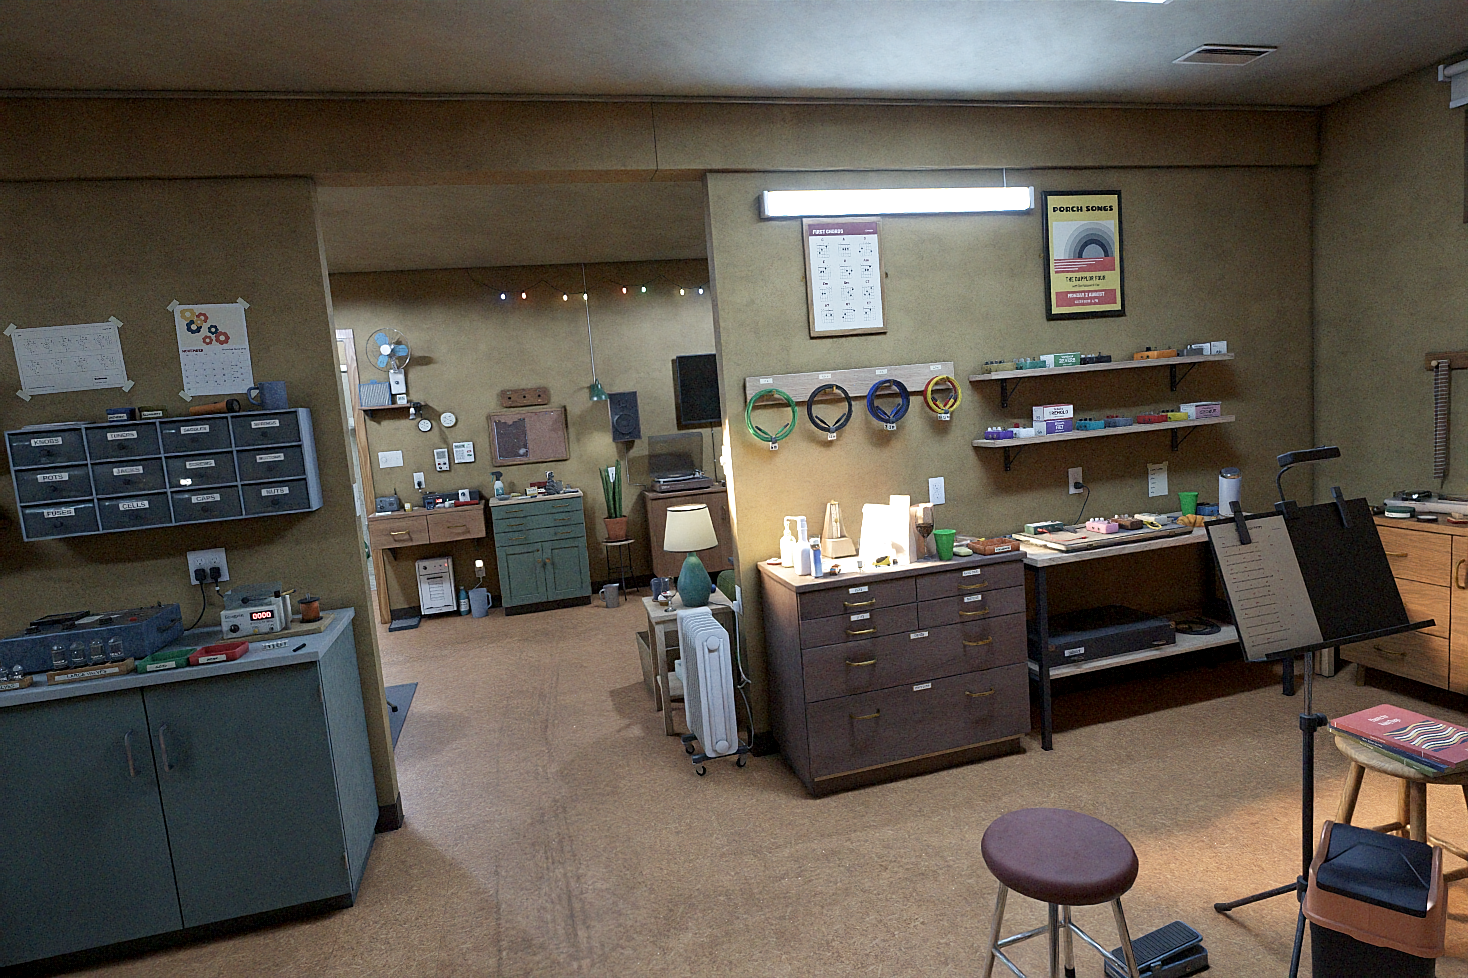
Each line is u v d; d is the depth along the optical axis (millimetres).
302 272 2766
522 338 6226
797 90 3041
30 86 2456
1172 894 2274
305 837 2421
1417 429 3535
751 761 3326
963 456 3498
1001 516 3574
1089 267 3562
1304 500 4024
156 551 2724
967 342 3455
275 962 2303
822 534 3357
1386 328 3614
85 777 2254
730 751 3216
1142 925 2159
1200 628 3588
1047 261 3502
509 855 2767
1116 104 3481
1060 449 3624
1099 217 3553
